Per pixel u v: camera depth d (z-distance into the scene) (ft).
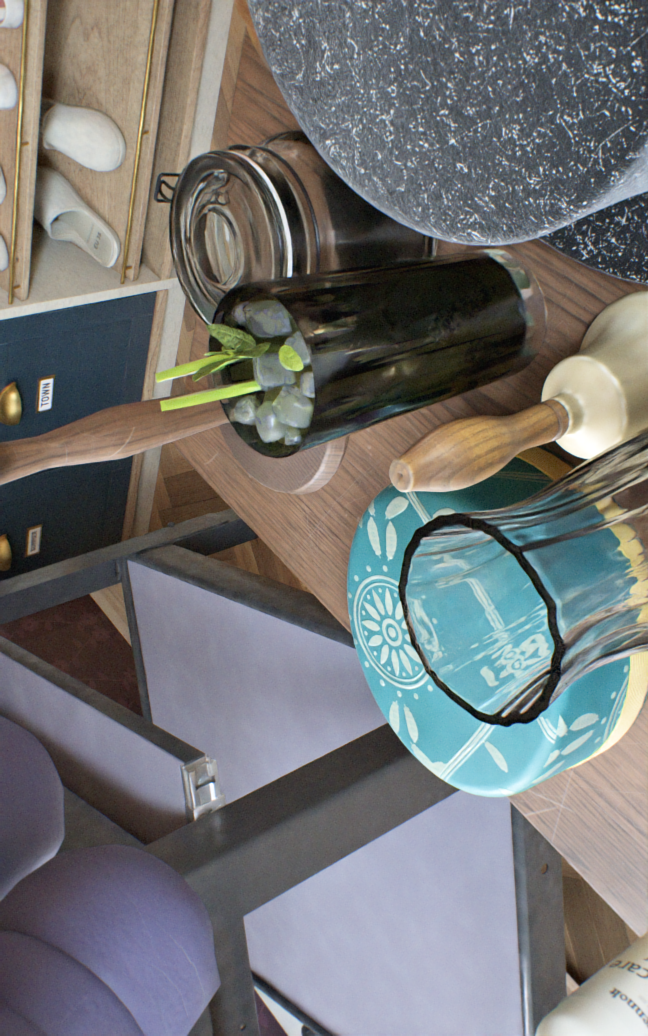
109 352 7.778
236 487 2.684
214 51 6.917
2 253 6.883
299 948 4.652
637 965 1.659
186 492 8.717
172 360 8.308
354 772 2.950
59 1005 0.221
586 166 1.155
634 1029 1.568
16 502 8.100
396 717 2.074
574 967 6.813
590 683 1.784
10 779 0.285
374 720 3.840
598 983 1.640
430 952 3.957
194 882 2.614
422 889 3.893
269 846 2.740
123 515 8.868
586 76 1.127
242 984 3.011
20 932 0.235
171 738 2.944
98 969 0.230
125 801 3.140
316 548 2.509
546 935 3.554
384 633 2.030
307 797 2.860
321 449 2.320
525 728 1.824
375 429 2.253
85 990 0.225
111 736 3.095
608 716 1.856
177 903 0.248
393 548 1.949
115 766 3.128
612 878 2.091
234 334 1.634
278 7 1.429
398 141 1.336
